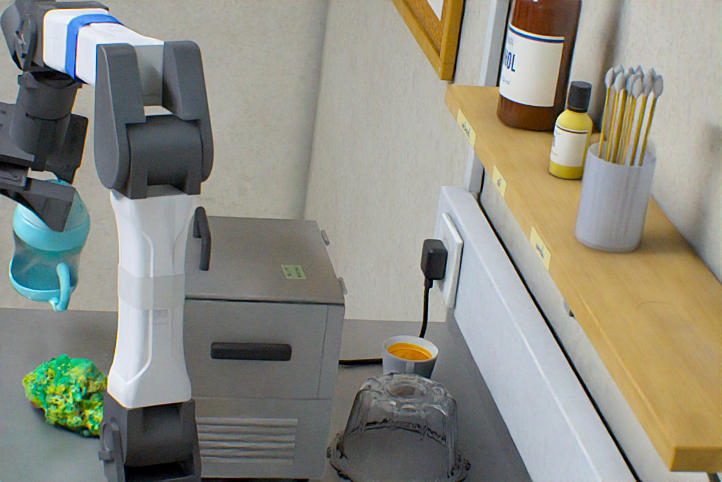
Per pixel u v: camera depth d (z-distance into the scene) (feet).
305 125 11.095
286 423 6.194
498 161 5.544
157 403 5.563
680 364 4.416
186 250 6.266
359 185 9.683
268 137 11.086
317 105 11.005
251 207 11.247
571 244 5.019
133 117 5.335
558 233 5.080
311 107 11.056
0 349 6.979
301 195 11.270
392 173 8.917
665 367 4.392
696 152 5.130
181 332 5.555
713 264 4.978
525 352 6.103
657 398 4.239
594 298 4.710
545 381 5.880
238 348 6.020
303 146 11.146
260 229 6.504
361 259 9.551
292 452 6.245
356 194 9.750
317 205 10.865
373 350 7.335
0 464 6.230
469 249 6.855
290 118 11.062
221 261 6.217
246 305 6.006
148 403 5.549
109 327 7.251
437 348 7.043
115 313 7.369
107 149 5.373
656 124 5.444
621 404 5.636
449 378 7.190
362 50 9.755
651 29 5.519
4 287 11.190
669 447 4.063
